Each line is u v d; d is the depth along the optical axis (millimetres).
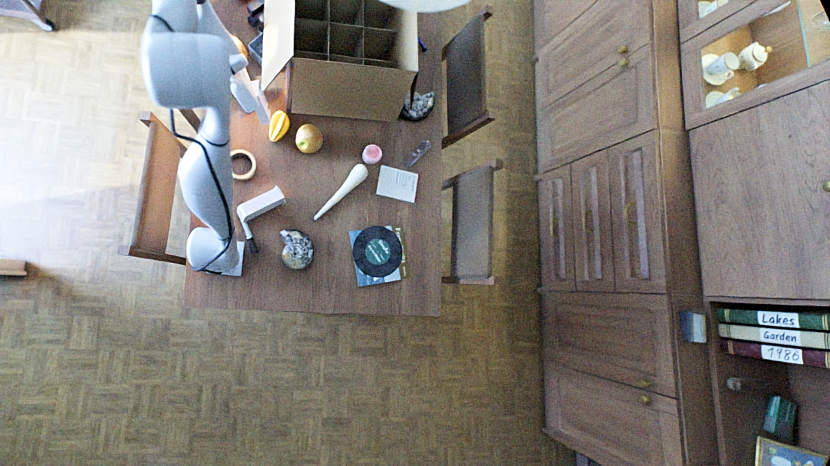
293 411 1786
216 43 440
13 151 1724
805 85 1169
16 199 1701
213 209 631
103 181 1773
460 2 454
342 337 1869
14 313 1643
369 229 1168
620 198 1601
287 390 1794
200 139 549
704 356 1382
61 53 1815
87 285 1705
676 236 1430
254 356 1788
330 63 916
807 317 1165
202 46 432
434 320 1960
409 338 1925
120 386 1676
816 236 1123
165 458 1669
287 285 1115
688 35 1516
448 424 1903
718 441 1343
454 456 1887
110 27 1870
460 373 1947
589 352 1702
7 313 1638
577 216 1817
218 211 642
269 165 1151
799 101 1180
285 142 1169
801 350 1174
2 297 1643
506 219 2105
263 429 1753
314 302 1122
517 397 1983
